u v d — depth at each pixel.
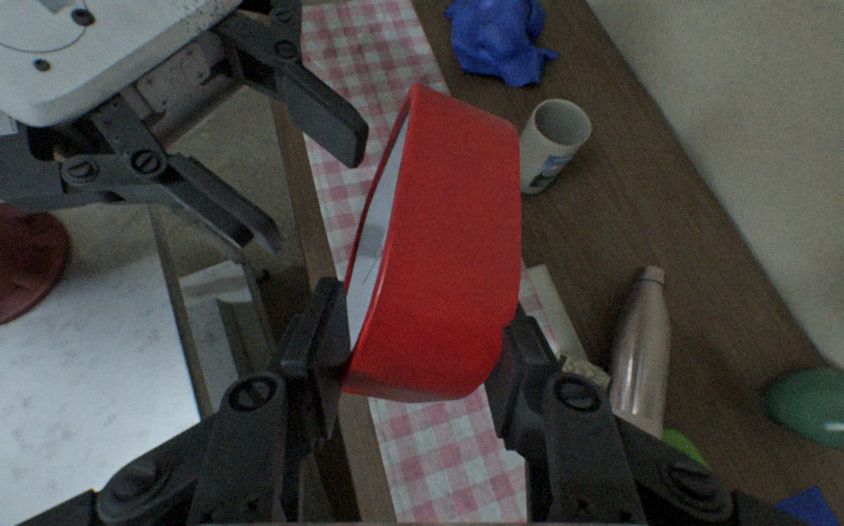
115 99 0.117
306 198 0.568
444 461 0.452
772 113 0.539
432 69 0.683
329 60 0.670
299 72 0.133
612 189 0.620
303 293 1.266
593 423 0.064
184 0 0.123
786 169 0.540
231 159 1.430
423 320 0.082
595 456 0.058
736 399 0.510
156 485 0.058
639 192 0.622
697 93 0.636
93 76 0.110
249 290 1.032
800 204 0.534
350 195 0.574
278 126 0.611
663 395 0.437
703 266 0.581
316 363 0.076
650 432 0.416
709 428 0.493
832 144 0.484
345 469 1.087
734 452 0.485
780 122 0.532
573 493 0.053
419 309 0.081
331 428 0.091
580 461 0.057
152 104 0.135
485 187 0.097
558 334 0.522
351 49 0.684
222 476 0.054
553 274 0.555
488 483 0.447
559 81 0.700
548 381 0.072
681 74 0.654
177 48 0.124
